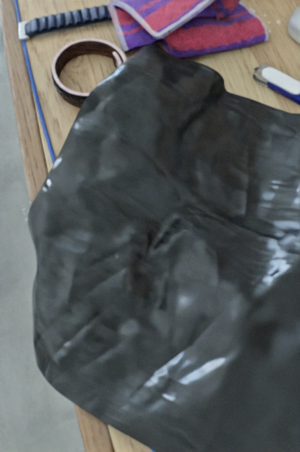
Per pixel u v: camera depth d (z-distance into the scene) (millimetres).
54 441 1163
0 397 1213
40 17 511
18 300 1317
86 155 409
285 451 309
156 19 446
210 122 439
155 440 331
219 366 339
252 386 328
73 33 507
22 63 494
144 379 354
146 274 385
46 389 1218
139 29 486
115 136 404
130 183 398
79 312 379
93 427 350
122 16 494
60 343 375
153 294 380
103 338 370
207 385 336
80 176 407
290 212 386
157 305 377
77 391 358
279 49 484
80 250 391
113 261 385
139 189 398
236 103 449
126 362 362
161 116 407
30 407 1200
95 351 366
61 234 399
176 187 405
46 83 481
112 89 417
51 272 392
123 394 351
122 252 387
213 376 338
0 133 1543
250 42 481
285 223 385
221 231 387
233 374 332
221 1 460
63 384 364
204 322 357
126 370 360
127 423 339
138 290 378
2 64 1664
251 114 443
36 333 392
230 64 478
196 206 407
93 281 381
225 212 405
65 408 1196
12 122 1557
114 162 401
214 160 417
